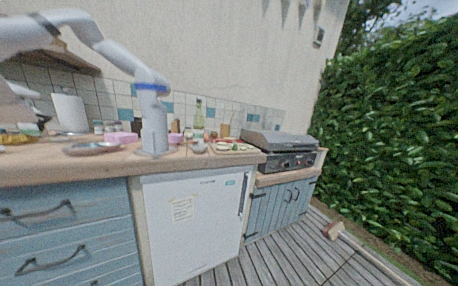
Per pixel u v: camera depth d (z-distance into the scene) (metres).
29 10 0.554
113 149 0.419
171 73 0.851
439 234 0.847
